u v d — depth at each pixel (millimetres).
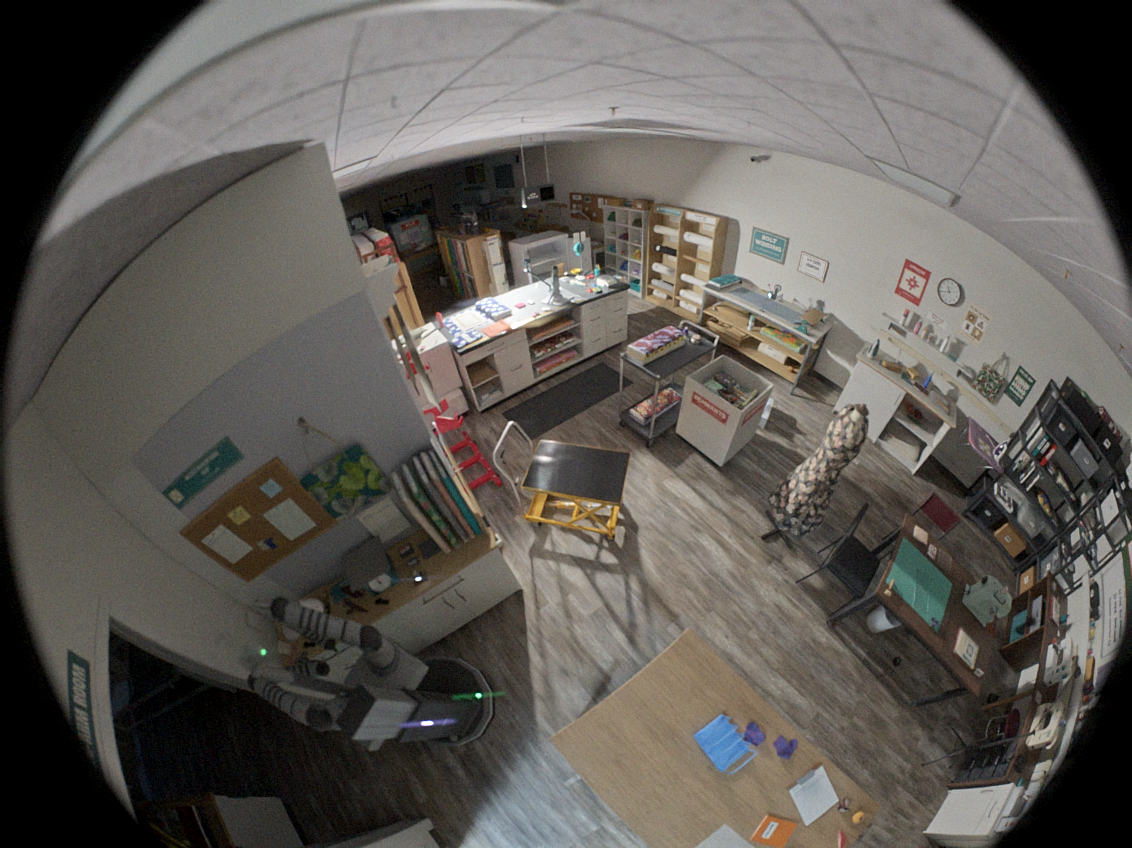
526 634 2224
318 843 711
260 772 1078
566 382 4124
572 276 4257
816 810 698
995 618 947
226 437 876
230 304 680
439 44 274
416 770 1478
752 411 2692
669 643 2106
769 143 2008
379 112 571
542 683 1975
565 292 3879
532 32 296
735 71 440
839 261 2879
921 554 1498
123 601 369
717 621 2169
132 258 286
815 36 156
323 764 1349
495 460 2263
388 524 1692
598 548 2668
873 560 1831
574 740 1187
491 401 3785
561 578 2513
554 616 2310
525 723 1779
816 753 931
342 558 1544
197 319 606
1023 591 1218
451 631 2148
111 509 461
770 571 2370
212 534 952
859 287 2833
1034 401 1254
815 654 1847
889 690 1450
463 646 2160
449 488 1511
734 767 996
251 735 1307
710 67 450
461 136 1692
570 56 442
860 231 2443
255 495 1072
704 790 943
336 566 1615
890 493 2660
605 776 1054
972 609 1082
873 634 1811
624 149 4296
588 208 5795
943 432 2274
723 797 897
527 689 1947
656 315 5235
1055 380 914
